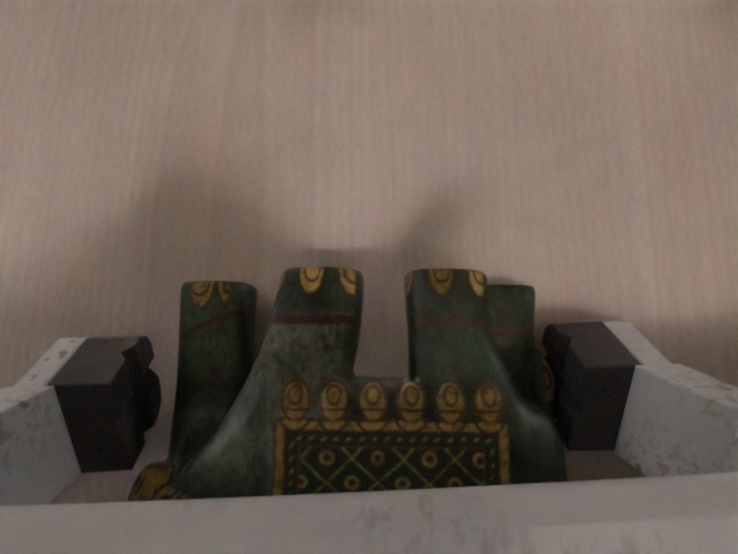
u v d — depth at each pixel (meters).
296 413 0.079
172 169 0.117
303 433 0.078
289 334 0.082
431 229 0.114
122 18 0.125
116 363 0.084
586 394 0.085
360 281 0.086
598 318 0.111
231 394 0.094
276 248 0.113
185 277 0.111
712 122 0.122
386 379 0.085
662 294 0.112
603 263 0.113
